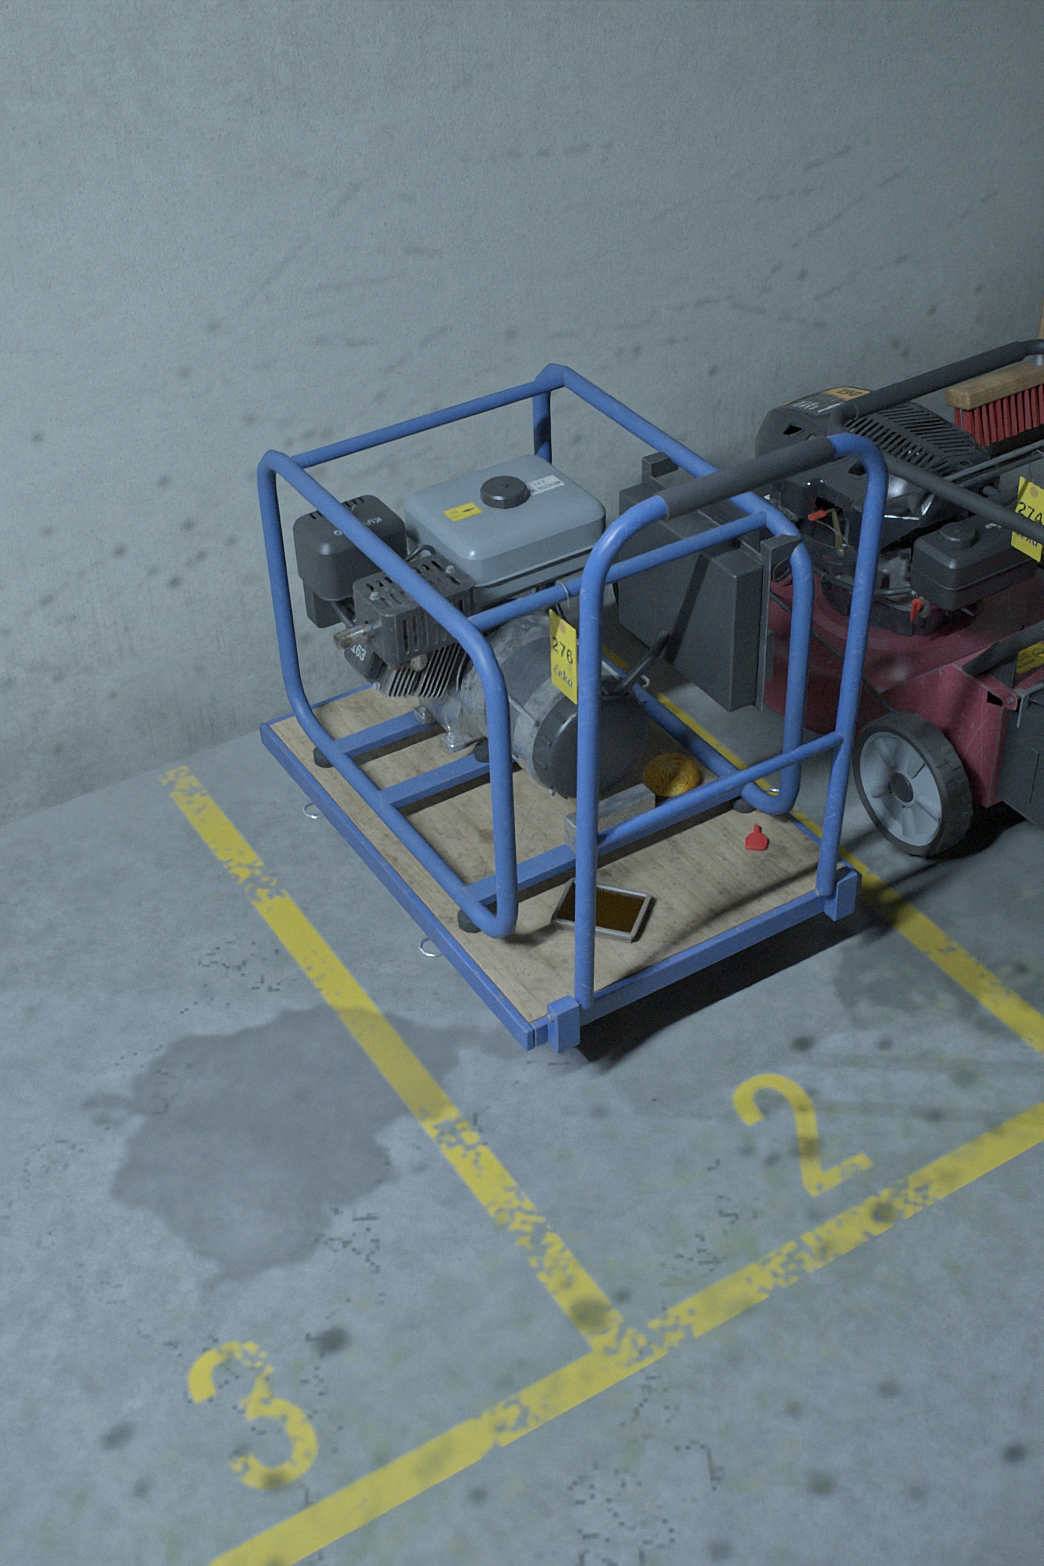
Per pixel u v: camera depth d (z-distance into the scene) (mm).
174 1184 2203
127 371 2463
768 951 2475
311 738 2594
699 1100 2277
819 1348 1999
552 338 2801
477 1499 1874
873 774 2633
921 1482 1872
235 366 2544
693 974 2446
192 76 2300
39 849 2689
